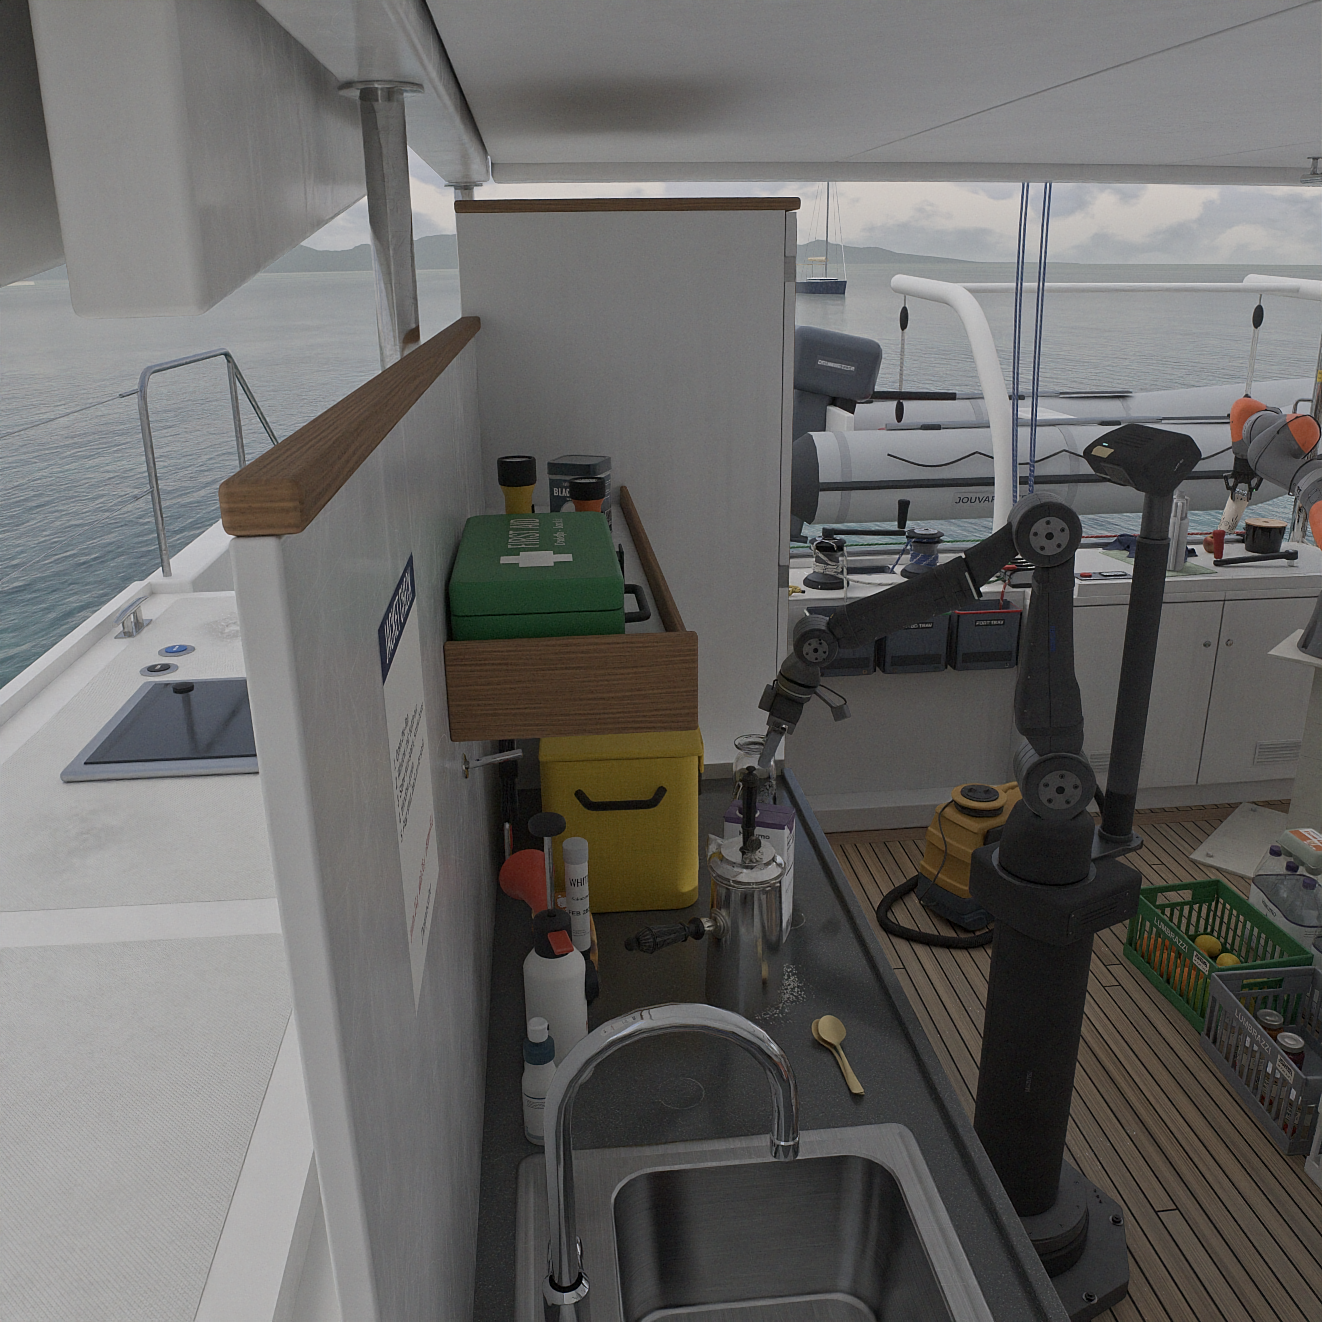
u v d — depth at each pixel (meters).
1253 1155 2.456
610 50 1.559
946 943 3.237
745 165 3.309
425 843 0.865
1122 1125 2.557
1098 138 2.694
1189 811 4.023
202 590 3.411
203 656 2.757
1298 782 3.606
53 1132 1.223
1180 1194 2.358
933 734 3.969
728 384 1.935
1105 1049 2.810
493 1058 1.405
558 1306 0.975
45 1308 1.008
